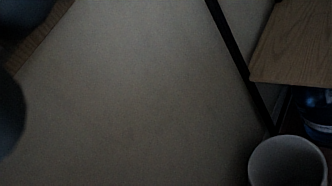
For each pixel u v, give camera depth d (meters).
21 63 0.418
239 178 1.038
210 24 0.796
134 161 0.631
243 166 1.053
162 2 0.644
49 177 0.485
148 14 0.616
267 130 1.176
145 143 0.651
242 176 1.055
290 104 1.314
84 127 0.526
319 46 0.840
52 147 0.484
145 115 0.641
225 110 0.912
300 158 0.986
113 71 0.561
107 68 0.550
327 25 0.870
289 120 1.272
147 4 0.611
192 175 0.809
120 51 0.569
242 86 0.982
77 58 0.500
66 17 0.478
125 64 0.582
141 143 0.641
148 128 0.653
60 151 0.495
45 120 0.469
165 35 0.663
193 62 0.756
